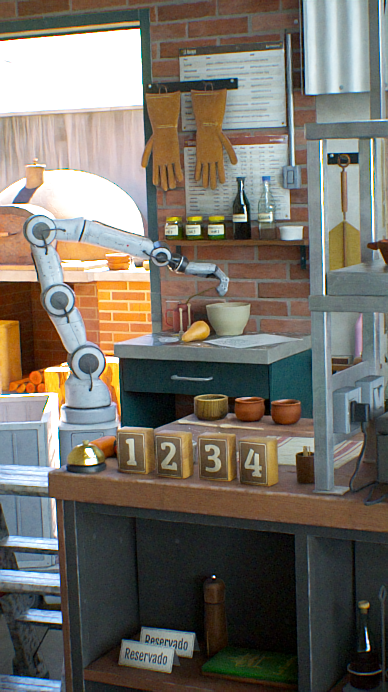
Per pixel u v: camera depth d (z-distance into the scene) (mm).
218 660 2859
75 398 4722
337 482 2657
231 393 4605
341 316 4799
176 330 5020
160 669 2874
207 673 2833
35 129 10255
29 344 10050
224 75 4869
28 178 9118
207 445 2703
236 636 3009
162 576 3076
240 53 4828
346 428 2598
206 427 3239
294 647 2945
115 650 3006
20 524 4560
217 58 4872
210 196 4964
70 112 10072
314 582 2648
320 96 4717
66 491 2823
